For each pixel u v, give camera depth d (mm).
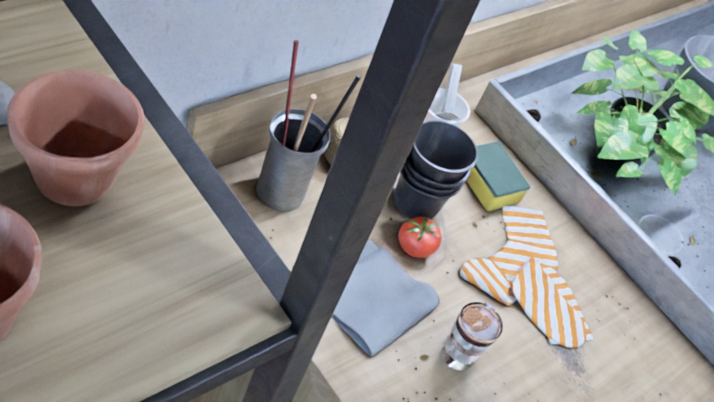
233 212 685
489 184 1262
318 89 1205
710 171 1481
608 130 1305
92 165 582
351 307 1103
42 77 614
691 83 1443
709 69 1572
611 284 1259
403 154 502
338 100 1260
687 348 1220
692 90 1370
